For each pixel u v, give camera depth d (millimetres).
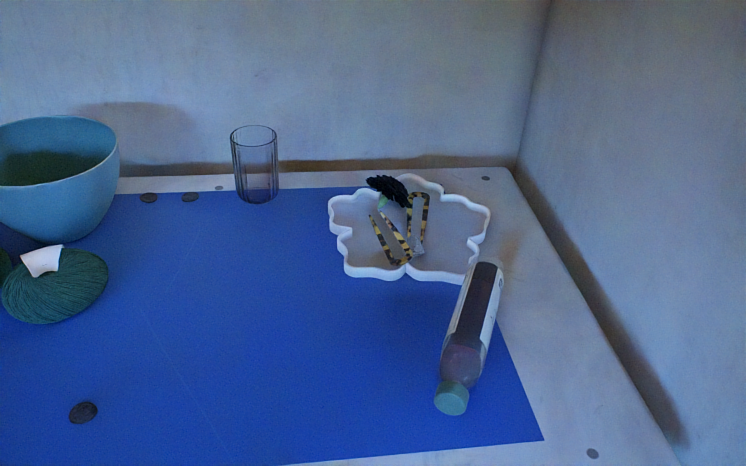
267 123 1008
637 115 723
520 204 922
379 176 884
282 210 876
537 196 1032
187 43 909
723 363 594
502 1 937
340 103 1004
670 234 669
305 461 558
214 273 759
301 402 610
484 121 1063
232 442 569
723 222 586
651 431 605
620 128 761
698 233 623
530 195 1062
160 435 571
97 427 575
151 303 711
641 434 601
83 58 902
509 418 607
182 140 1005
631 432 602
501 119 1065
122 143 994
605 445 589
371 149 1066
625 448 587
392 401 617
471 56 985
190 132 998
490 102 1041
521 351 682
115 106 954
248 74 952
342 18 919
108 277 743
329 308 720
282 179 945
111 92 939
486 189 952
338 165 1077
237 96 972
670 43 654
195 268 765
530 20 962
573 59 879
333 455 564
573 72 881
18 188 677
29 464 541
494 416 608
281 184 933
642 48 707
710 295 609
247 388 620
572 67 883
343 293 742
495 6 940
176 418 587
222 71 943
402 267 763
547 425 604
